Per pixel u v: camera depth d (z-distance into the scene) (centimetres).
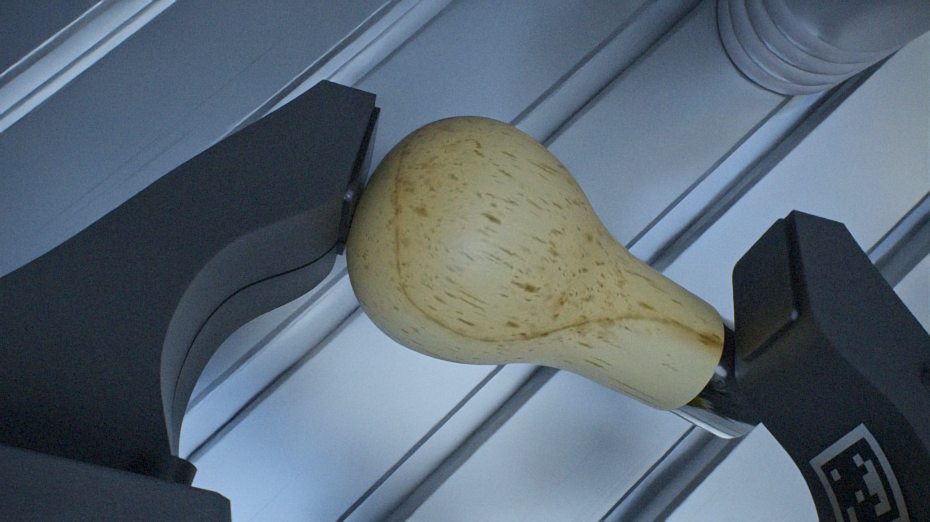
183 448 18.7
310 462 17.8
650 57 19.9
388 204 10.7
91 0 18.5
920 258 20.1
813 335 10.8
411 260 10.4
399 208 10.5
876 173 20.2
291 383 18.0
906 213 20.1
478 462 18.2
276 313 18.1
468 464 18.2
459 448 19.2
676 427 18.8
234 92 18.6
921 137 20.4
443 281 10.3
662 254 20.3
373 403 18.1
